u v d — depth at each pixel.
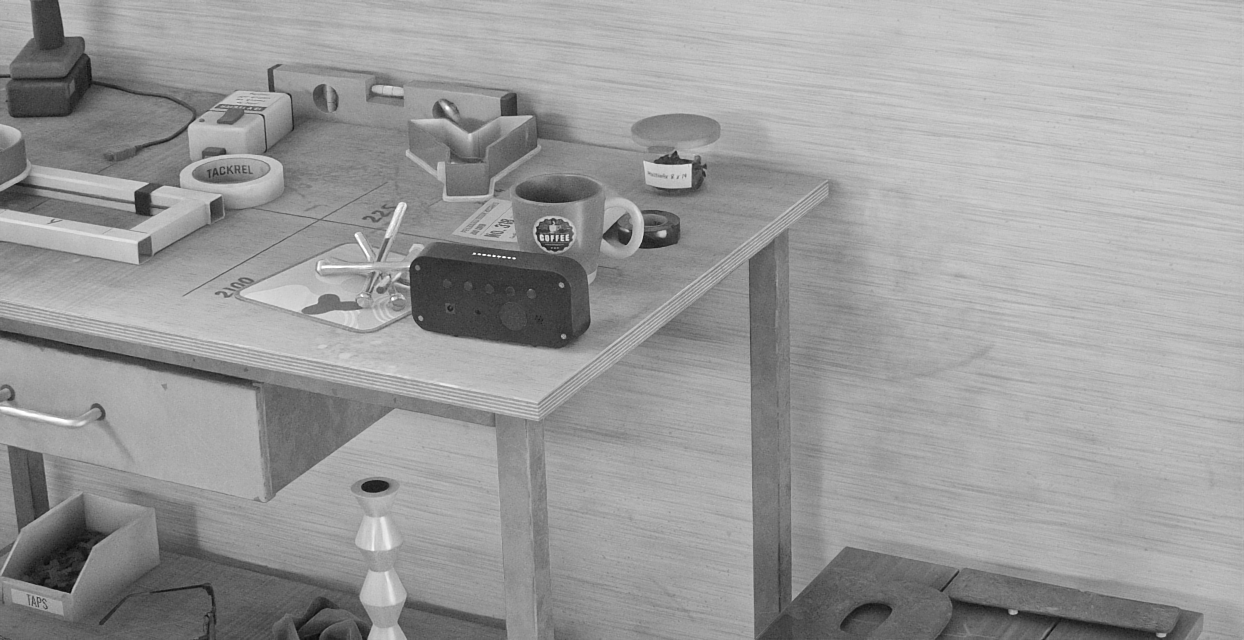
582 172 2.978
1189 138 2.760
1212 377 2.836
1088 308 2.874
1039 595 2.872
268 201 2.920
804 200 2.890
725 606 3.209
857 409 3.041
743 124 2.985
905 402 3.011
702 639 3.240
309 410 2.706
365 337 2.587
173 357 2.667
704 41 2.972
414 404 2.553
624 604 3.274
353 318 2.623
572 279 2.519
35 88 3.190
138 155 3.074
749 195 2.899
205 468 2.687
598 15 3.020
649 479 3.197
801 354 3.049
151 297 2.692
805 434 3.082
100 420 2.728
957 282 2.933
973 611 2.872
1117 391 2.891
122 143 3.113
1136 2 2.737
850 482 3.076
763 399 2.992
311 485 3.430
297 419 2.689
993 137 2.858
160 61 3.313
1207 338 2.824
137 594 3.337
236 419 2.647
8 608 3.372
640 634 3.278
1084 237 2.849
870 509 3.076
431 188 2.947
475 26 3.096
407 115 3.109
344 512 3.420
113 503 3.470
